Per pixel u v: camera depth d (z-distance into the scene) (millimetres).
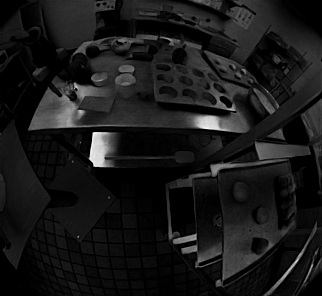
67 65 237
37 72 160
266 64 1611
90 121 334
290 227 346
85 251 797
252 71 2383
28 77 1107
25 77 1065
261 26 1070
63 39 1336
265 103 490
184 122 393
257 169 423
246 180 392
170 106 407
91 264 751
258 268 896
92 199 1003
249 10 824
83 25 1233
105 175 1125
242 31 1409
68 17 905
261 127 191
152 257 906
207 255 427
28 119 1118
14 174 241
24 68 829
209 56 671
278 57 1245
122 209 1040
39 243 653
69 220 870
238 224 325
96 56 468
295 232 307
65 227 830
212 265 927
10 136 277
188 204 1165
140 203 1092
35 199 245
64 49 186
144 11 1019
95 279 678
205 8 1121
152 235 996
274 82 1584
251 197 371
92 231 900
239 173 397
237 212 341
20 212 204
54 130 313
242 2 708
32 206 232
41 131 300
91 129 344
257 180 403
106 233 925
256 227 328
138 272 814
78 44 1612
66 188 976
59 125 310
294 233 311
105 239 898
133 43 545
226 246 291
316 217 508
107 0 656
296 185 1138
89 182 1053
